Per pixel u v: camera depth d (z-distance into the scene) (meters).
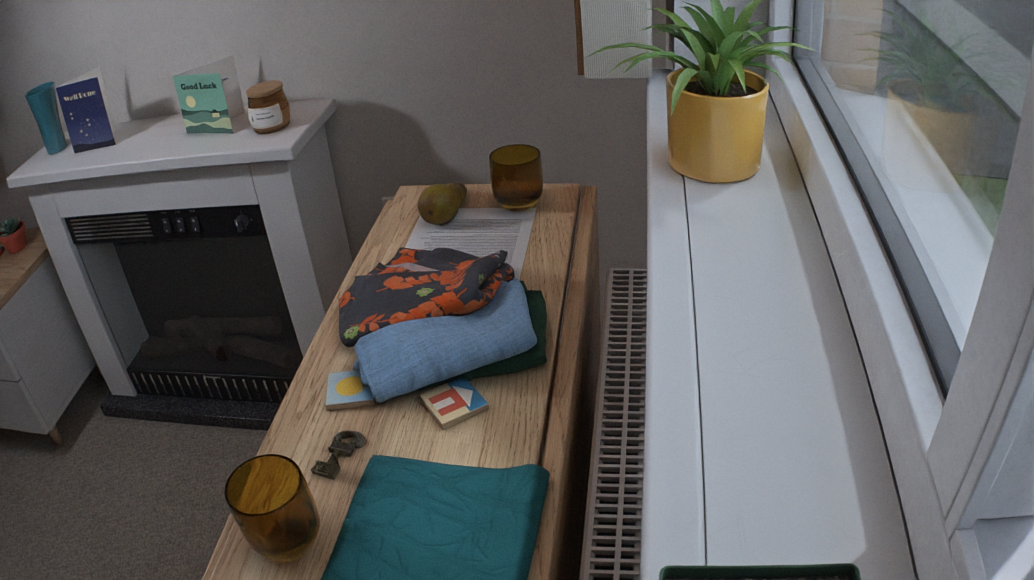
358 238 1.864
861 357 0.633
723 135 0.792
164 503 1.716
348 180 1.767
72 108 1.500
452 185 1.192
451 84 1.603
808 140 0.795
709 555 0.461
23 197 1.859
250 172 1.508
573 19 1.493
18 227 1.775
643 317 1.053
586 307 1.087
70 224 1.638
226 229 1.614
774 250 0.723
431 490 0.773
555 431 0.844
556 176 1.719
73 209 1.596
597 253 1.319
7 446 1.868
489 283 0.991
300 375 0.973
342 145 1.711
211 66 1.521
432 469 0.795
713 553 0.462
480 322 0.935
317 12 1.515
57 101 1.666
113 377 1.933
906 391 0.485
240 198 1.548
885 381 0.528
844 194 0.694
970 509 0.369
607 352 1.001
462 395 0.876
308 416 0.872
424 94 1.621
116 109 1.678
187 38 1.558
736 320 0.642
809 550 0.457
